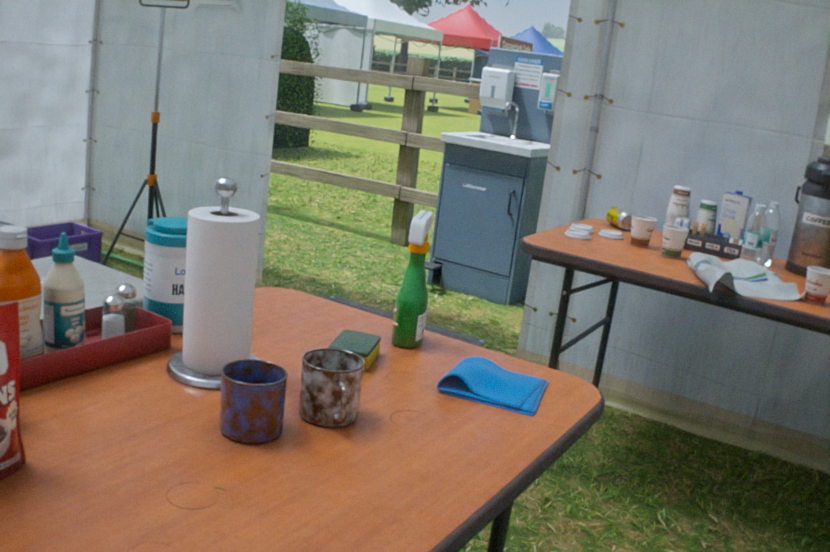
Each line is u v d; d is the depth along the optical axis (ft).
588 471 8.553
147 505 2.675
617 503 7.930
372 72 17.312
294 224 18.787
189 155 13.656
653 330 9.975
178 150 13.781
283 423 3.434
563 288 7.917
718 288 6.891
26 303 3.412
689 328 9.725
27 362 3.345
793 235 8.040
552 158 10.270
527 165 13.618
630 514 7.736
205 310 3.636
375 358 4.293
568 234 8.306
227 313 3.655
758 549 7.232
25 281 3.389
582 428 3.833
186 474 2.915
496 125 15.175
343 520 2.762
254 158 12.896
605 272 7.350
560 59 14.269
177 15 13.284
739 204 8.600
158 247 4.146
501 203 13.995
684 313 9.726
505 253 14.129
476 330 12.691
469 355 4.530
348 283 14.449
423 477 3.128
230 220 3.551
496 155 13.884
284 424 3.426
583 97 9.895
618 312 10.179
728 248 8.237
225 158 13.229
